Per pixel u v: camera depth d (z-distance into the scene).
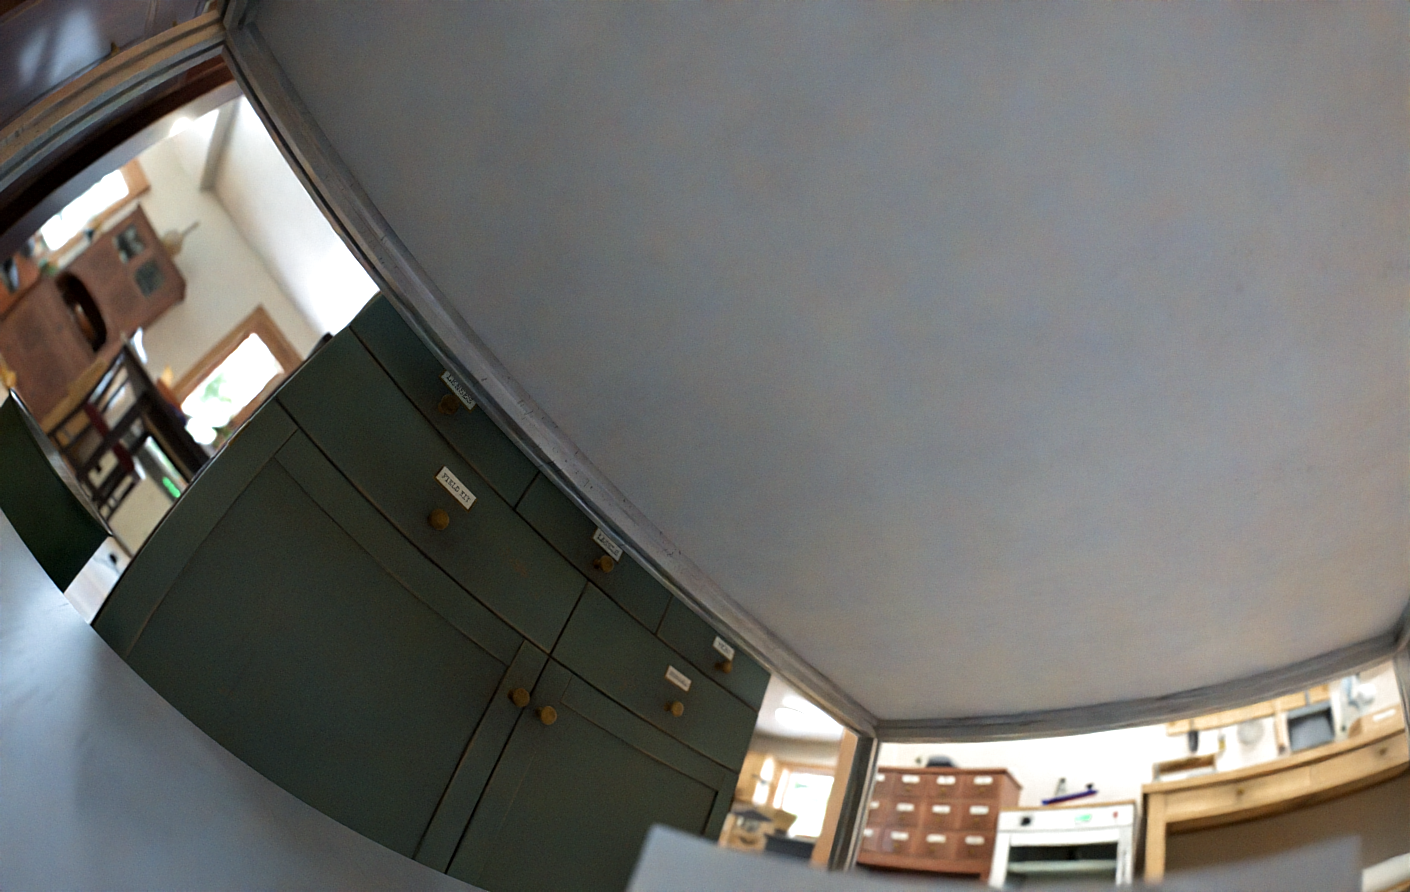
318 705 0.497
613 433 0.761
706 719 1.060
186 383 2.835
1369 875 0.708
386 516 0.667
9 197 0.378
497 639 0.755
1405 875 0.586
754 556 0.864
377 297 0.795
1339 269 0.360
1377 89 0.259
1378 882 0.658
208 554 0.438
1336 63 0.266
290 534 0.543
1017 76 0.371
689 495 0.804
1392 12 0.215
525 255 0.603
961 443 0.610
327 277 3.379
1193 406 0.497
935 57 0.380
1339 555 0.556
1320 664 0.704
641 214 0.533
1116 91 0.353
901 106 0.411
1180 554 0.633
